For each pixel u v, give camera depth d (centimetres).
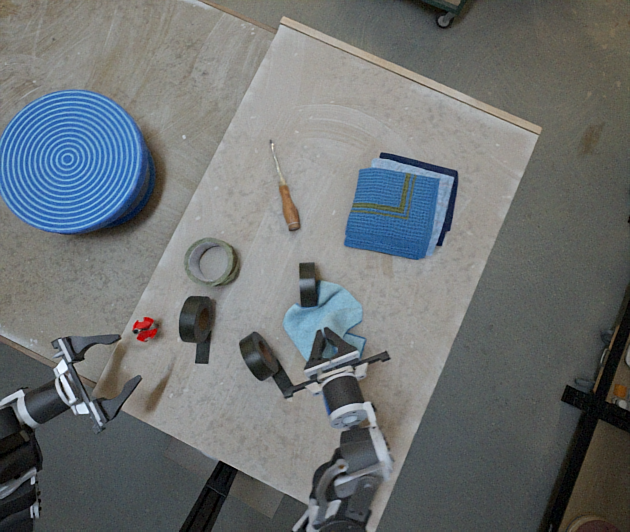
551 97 166.9
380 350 64.2
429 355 64.1
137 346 64.5
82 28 73.4
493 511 147.2
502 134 68.5
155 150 70.5
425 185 62.3
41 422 46.7
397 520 147.0
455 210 67.0
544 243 159.4
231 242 66.5
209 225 66.9
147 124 71.1
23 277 67.8
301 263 59.7
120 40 73.1
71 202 58.8
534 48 169.7
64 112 60.6
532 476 148.6
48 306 67.2
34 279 67.8
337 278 65.7
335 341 49.0
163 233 68.6
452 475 148.8
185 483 149.1
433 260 65.9
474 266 65.8
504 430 150.7
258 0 173.3
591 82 167.6
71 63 72.6
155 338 64.7
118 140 60.0
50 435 151.5
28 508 52.8
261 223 66.9
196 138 70.7
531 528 146.4
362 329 64.6
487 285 157.4
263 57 72.5
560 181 162.5
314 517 35.9
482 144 68.3
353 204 64.6
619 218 160.4
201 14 73.6
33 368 154.6
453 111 69.1
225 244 61.2
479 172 67.7
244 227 66.8
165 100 71.6
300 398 63.4
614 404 131.4
